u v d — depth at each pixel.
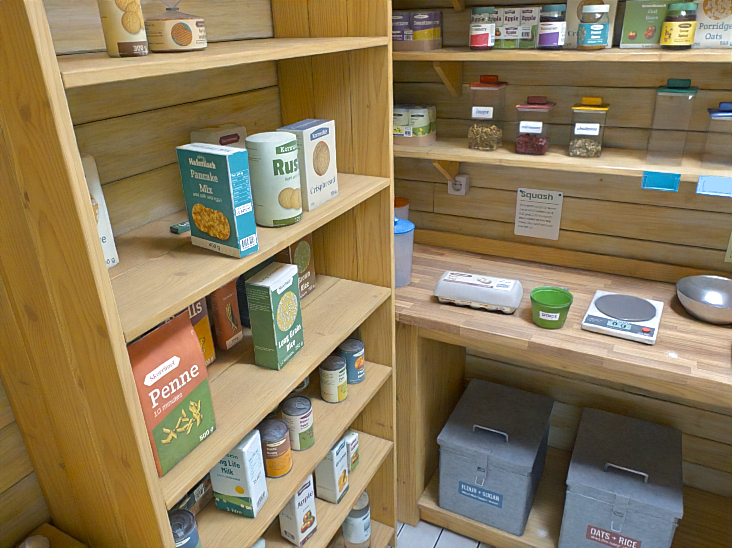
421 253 2.073
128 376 0.769
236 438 1.017
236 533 1.136
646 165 1.526
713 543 1.818
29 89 0.614
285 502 1.218
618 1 1.584
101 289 0.706
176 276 0.910
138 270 0.937
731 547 1.802
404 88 1.969
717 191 1.424
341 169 1.475
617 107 1.682
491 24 1.576
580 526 1.730
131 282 0.895
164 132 1.162
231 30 1.284
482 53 1.565
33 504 1.034
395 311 1.676
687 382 1.348
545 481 2.085
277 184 1.069
